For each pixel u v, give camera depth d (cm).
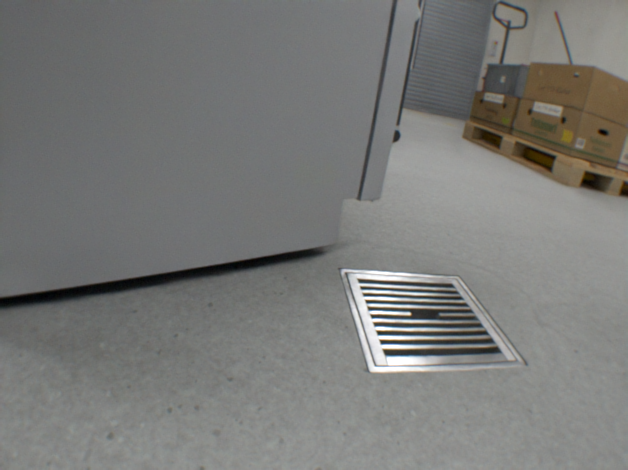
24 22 24.0
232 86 37.3
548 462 24.7
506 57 491.1
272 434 26.6
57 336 31.6
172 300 40.8
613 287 58.3
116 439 23.3
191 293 42.7
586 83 142.1
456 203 93.9
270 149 43.2
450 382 34.0
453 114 519.6
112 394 27.1
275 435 26.5
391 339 40.0
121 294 40.0
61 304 36.0
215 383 30.7
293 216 49.5
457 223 79.1
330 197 51.7
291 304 43.7
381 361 36.3
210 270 48.1
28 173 29.4
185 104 35.4
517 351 39.3
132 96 32.2
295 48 39.2
